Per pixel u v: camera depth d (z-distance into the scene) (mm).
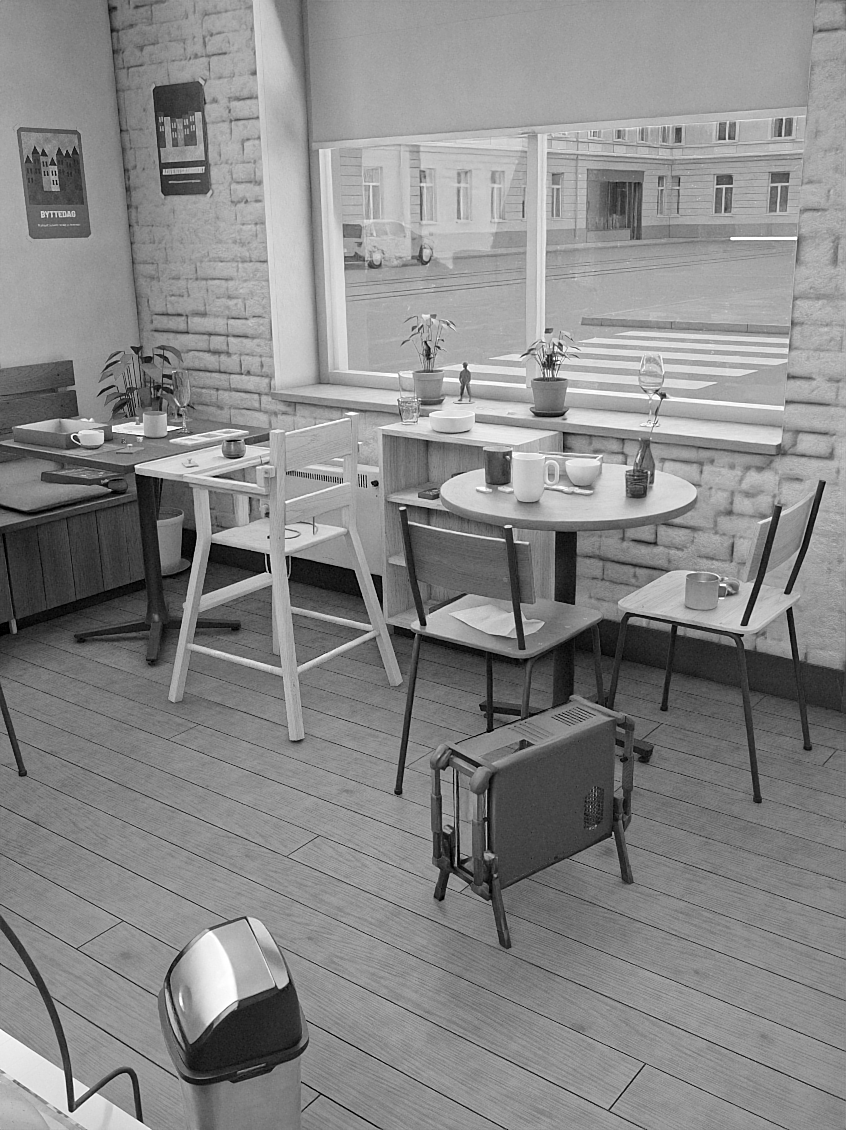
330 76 4329
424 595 4276
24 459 4659
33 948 2398
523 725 2482
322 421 4476
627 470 3287
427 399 4166
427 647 4026
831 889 2549
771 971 2279
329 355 4726
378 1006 2201
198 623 4179
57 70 4486
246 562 4939
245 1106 1682
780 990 2223
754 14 3338
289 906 2526
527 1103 1953
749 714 2887
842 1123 1898
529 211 3983
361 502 4330
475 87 3962
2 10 4265
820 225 3144
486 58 3908
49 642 4147
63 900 2565
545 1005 2195
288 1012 1673
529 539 3735
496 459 3117
